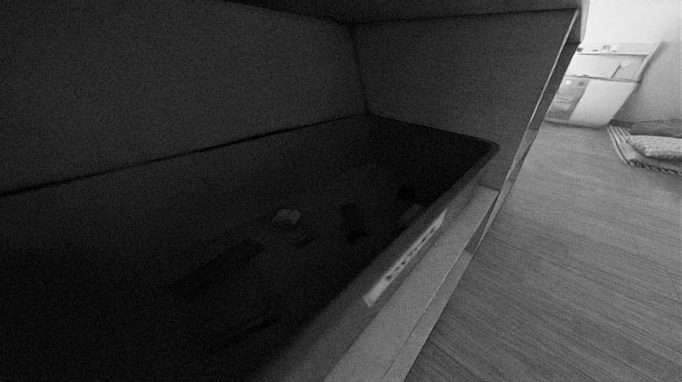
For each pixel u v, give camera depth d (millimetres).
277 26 268
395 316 194
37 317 144
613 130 1927
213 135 261
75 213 181
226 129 269
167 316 185
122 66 189
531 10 213
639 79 1836
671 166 1184
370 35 337
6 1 143
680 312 516
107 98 189
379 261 117
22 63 155
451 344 443
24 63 155
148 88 206
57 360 131
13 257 162
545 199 924
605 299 539
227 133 272
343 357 167
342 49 352
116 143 204
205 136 255
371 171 431
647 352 442
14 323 132
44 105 168
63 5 158
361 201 341
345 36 347
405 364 367
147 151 222
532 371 408
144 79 202
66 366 132
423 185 391
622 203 917
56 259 180
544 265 623
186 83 225
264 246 256
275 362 77
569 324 484
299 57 304
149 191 212
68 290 176
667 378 406
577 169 1198
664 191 1017
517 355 430
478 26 249
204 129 252
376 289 140
